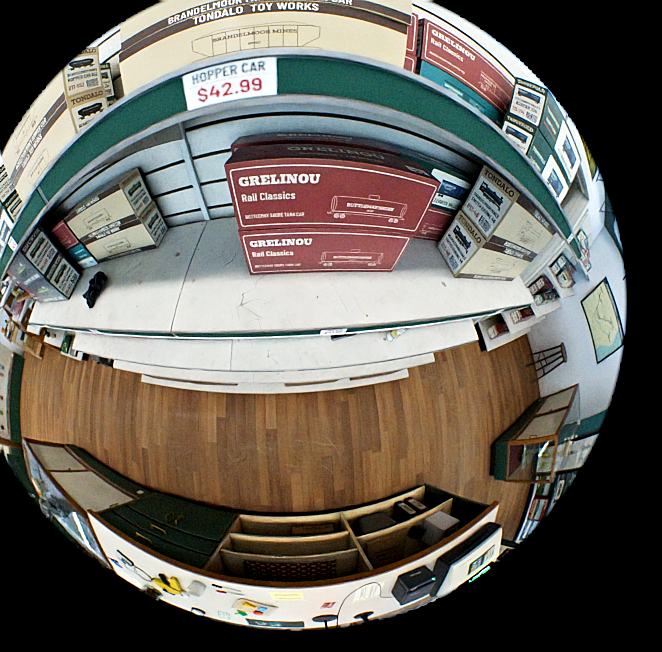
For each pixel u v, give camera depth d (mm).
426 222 389
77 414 959
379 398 1364
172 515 499
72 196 240
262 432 1235
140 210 323
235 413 1305
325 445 1182
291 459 1123
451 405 1251
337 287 350
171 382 1287
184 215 451
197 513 628
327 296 340
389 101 52
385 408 1315
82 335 641
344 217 255
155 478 869
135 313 316
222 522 595
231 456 1110
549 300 752
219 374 1005
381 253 322
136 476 819
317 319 317
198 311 322
